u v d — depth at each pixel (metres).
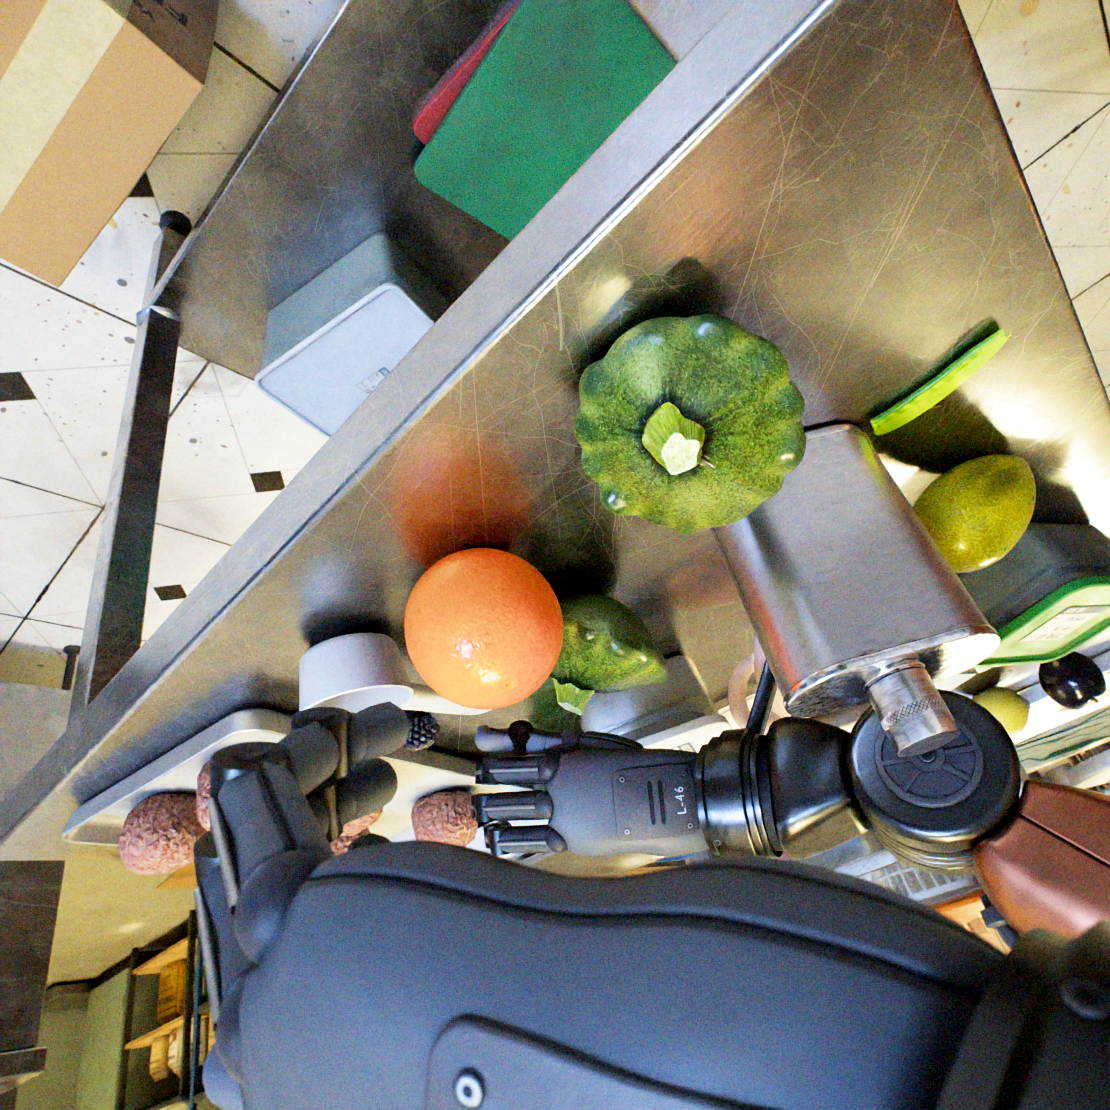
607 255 0.248
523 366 0.279
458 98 0.758
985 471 0.373
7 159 0.688
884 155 0.242
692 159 0.227
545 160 0.826
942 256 0.283
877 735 0.316
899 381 0.338
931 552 0.308
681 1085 0.062
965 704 0.307
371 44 0.718
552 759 0.371
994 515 0.355
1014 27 1.093
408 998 0.073
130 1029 3.902
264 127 0.755
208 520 1.533
